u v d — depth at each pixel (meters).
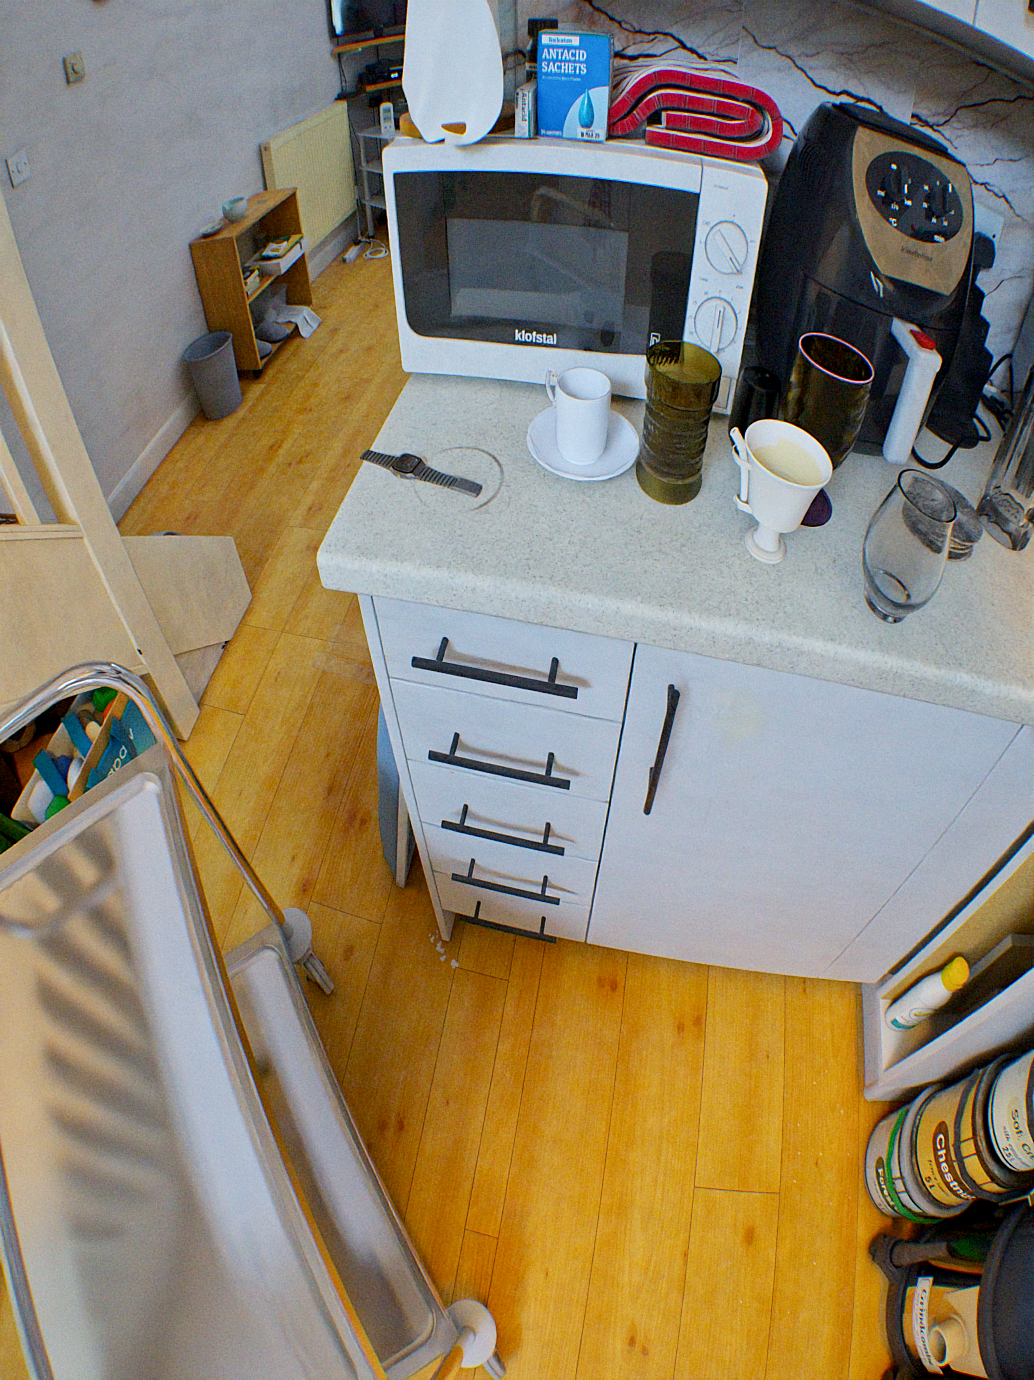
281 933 1.085
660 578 0.566
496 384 0.757
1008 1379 0.466
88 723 1.240
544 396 0.740
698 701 0.657
